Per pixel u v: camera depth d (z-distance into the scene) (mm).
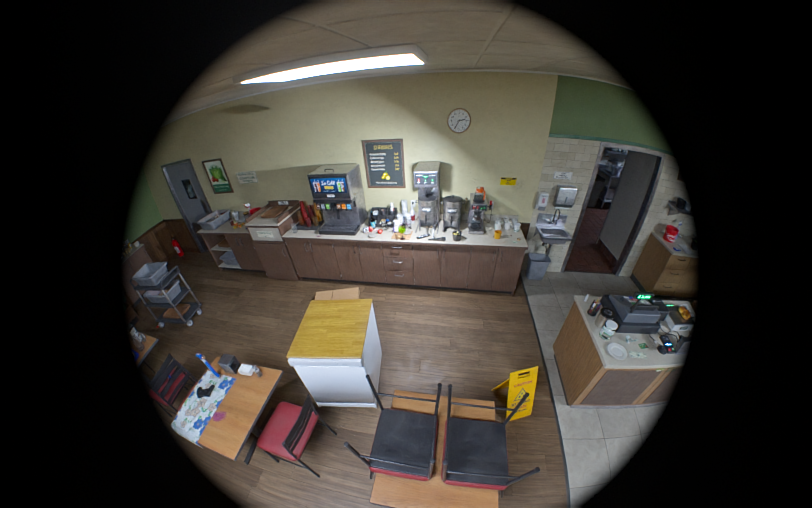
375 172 3640
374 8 597
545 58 1544
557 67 2007
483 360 2891
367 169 3614
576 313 2352
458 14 682
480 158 3292
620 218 4002
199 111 3385
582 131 2849
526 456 2048
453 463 1413
